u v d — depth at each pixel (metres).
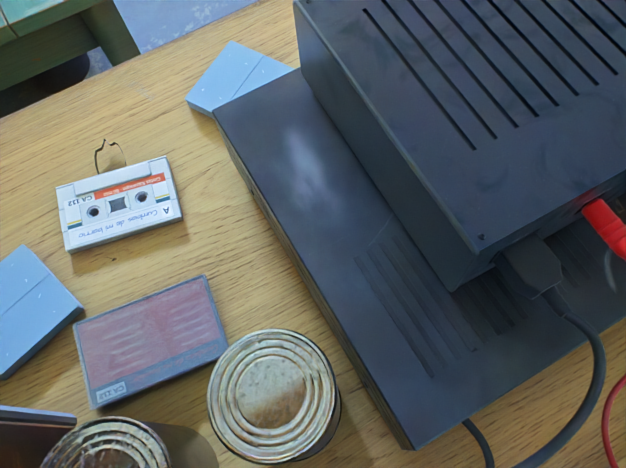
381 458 0.372
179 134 0.487
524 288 0.289
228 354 0.296
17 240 0.453
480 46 0.309
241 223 0.449
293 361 0.293
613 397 0.329
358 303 0.330
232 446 0.275
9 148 0.490
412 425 0.300
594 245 0.337
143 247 0.445
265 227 0.446
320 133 0.380
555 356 0.311
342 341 0.365
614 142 0.280
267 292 0.424
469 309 0.325
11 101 1.541
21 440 0.299
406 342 0.319
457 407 0.303
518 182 0.274
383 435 0.378
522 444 0.371
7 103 1.539
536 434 0.373
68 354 0.413
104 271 0.438
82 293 0.432
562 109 0.289
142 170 0.460
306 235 0.349
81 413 0.395
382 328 0.323
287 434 0.279
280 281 0.427
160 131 0.490
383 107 0.296
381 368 0.313
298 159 0.373
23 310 0.415
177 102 0.501
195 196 0.461
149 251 0.443
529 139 0.283
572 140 0.282
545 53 0.305
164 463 0.276
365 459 0.373
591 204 0.302
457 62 0.305
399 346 0.318
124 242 0.448
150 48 1.593
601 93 0.292
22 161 0.484
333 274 0.338
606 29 0.309
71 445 0.281
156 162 0.464
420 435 0.298
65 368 0.408
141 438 0.281
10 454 0.286
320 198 0.360
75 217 0.448
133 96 0.507
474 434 0.352
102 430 0.283
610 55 0.302
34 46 0.769
